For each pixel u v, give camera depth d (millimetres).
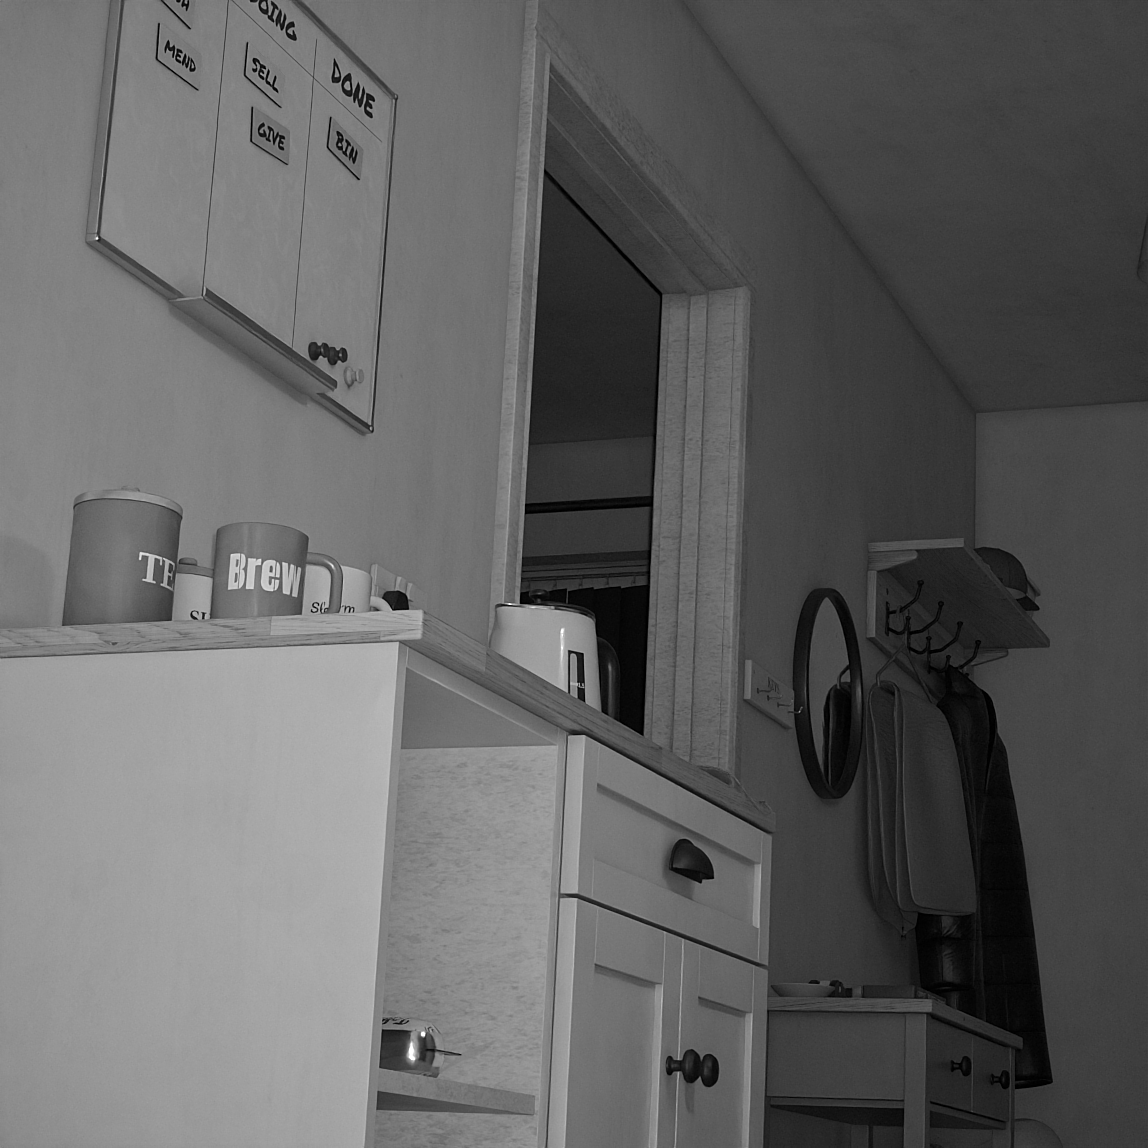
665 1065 2571
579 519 6508
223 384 2672
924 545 5101
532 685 2279
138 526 2233
